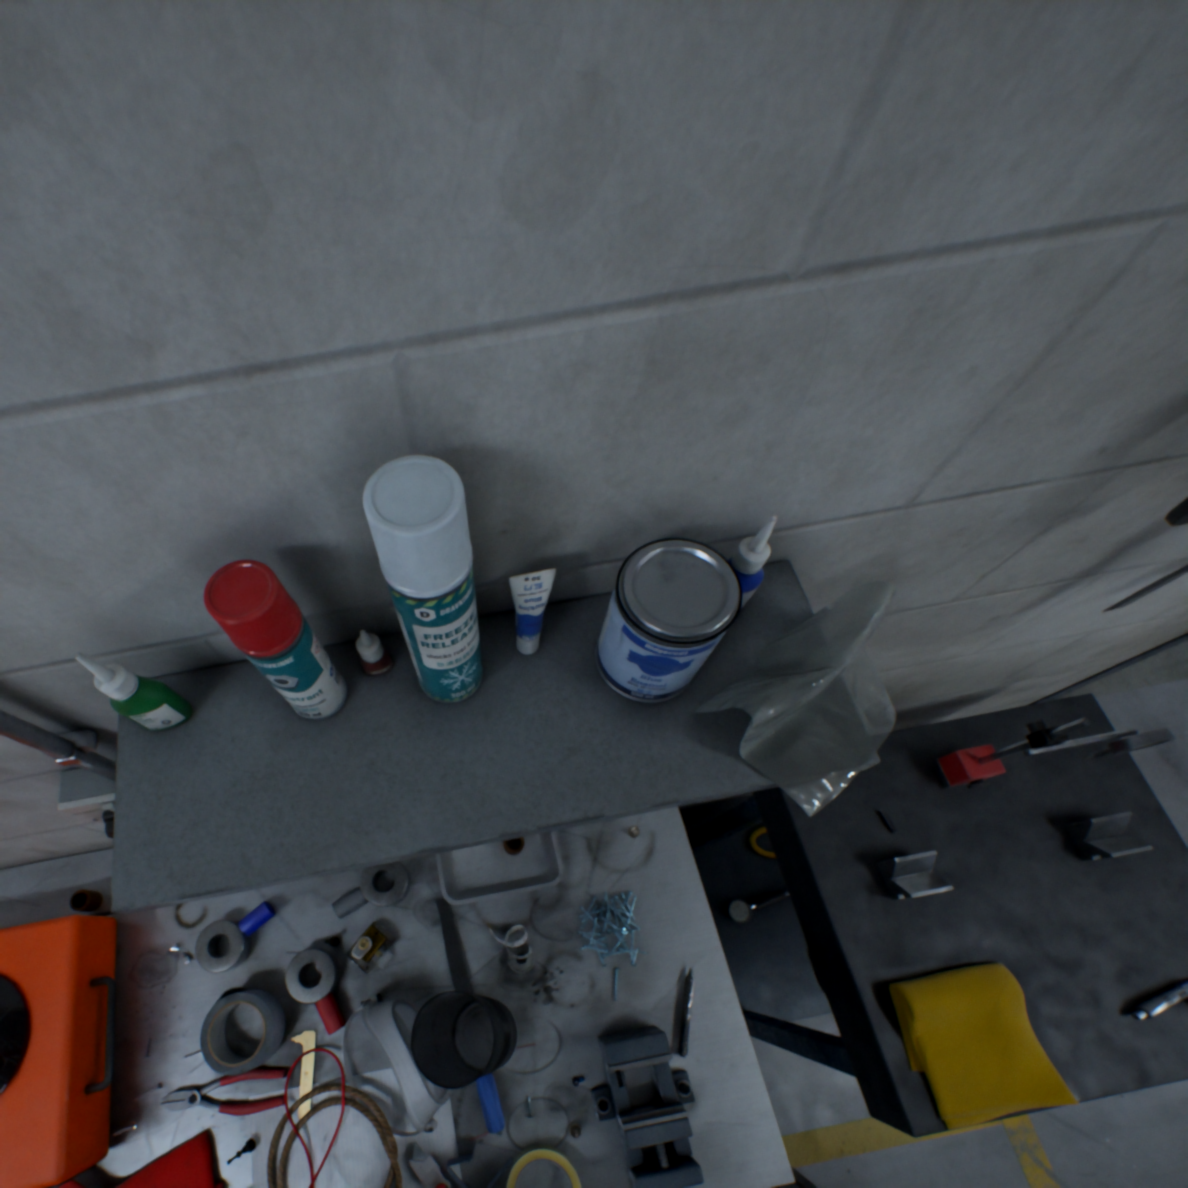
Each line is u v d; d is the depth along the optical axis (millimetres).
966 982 806
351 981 864
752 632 479
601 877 902
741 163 225
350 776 450
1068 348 343
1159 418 420
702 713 456
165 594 397
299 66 180
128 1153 799
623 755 447
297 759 457
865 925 862
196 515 337
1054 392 375
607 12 181
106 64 172
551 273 250
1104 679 1889
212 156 195
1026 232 272
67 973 781
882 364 328
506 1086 808
